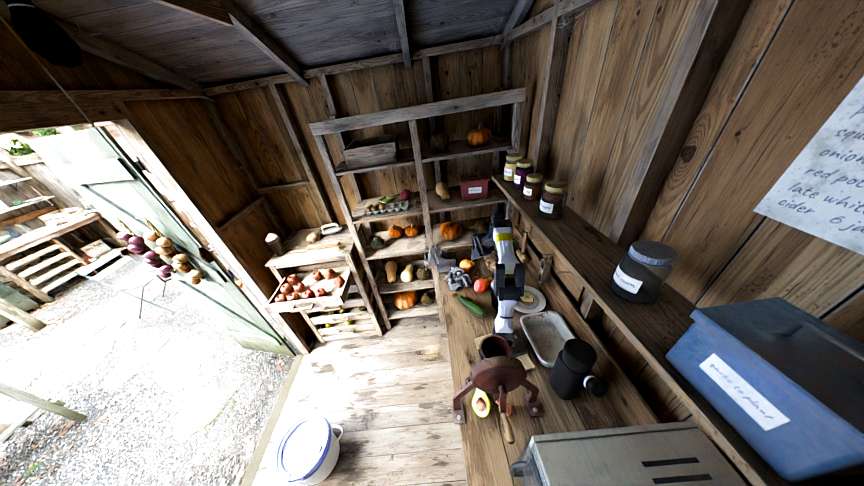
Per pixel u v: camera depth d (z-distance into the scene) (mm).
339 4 985
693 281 562
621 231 680
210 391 1956
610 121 740
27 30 389
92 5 836
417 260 2309
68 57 423
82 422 1900
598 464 491
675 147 546
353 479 1380
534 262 1283
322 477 1372
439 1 1048
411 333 2141
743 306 352
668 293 538
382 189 1874
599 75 759
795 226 392
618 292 560
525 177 1067
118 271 3958
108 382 2169
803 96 367
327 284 1672
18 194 3600
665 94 510
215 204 1450
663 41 556
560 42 875
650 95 604
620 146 716
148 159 1115
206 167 1424
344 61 1386
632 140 673
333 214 1986
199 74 1307
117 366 2305
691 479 456
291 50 1223
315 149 1683
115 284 3616
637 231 681
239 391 1926
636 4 608
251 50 1180
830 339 276
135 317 2888
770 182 414
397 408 1653
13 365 2521
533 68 1160
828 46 339
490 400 860
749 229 450
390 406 1670
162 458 1611
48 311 3262
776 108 396
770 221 421
